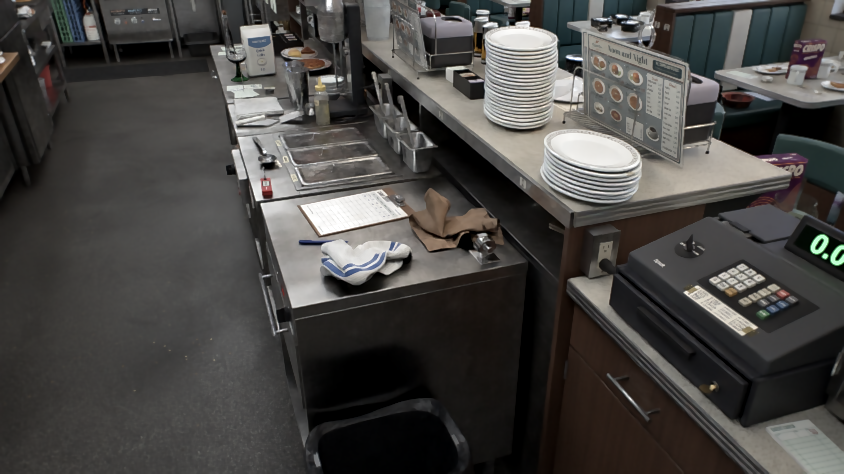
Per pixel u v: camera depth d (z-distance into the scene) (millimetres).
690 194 1614
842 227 3279
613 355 1492
